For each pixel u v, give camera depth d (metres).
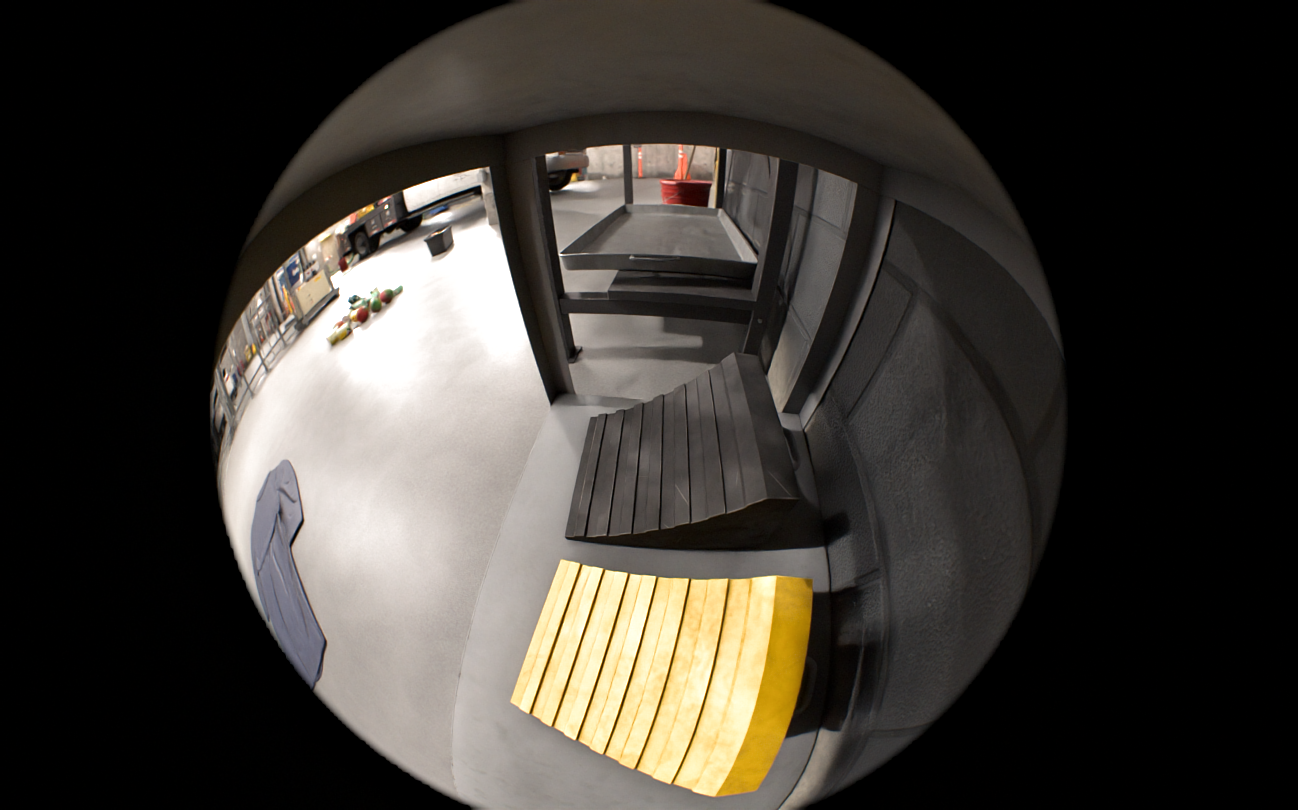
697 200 1.352
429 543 0.415
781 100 0.096
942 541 0.128
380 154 0.082
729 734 0.101
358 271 2.946
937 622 0.090
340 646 0.192
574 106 0.151
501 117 0.134
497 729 0.159
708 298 0.573
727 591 0.198
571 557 0.330
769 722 0.098
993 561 0.056
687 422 0.353
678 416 0.366
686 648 0.183
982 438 0.103
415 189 3.618
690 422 0.349
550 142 0.222
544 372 0.469
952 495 0.130
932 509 0.152
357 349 0.941
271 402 0.759
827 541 0.327
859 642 0.183
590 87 0.105
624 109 0.180
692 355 0.761
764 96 0.097
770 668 0.129
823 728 0.134
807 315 0.466
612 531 0.318
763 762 0.070
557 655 0.228
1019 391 0.059
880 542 0.217
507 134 0.209
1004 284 0.056
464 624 0.326
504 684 0.210
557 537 0.347
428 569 0.381
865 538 0.246
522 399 0.662
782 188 0.374
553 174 4.116
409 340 0.915
